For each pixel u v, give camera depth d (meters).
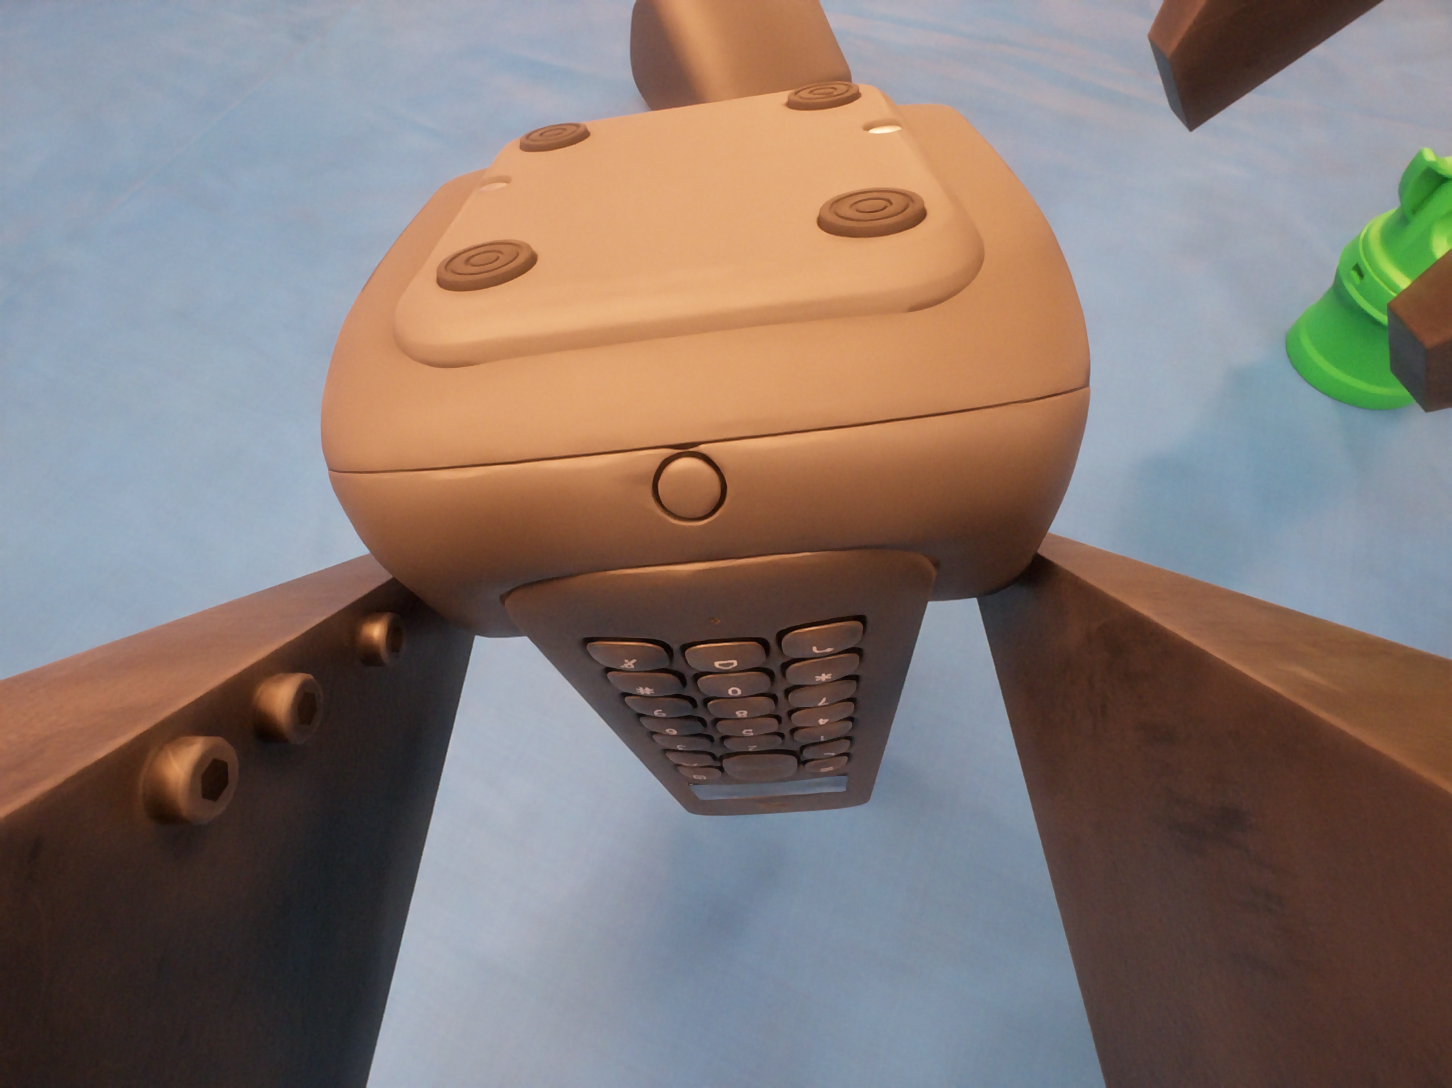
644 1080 0.191
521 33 0.423
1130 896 0.074
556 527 0.072
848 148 0.090
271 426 0.297
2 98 0.414
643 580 0.076
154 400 0.306
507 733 0.235
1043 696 0.094
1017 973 0.199
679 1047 0.194
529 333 0.071
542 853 0.218
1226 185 0.340
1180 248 0.323
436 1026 0.199
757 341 0.069
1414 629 0.239
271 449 0.291
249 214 0.358
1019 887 0.209
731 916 0.208
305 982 0.070
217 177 0.373
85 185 0.374
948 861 0.212
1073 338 0.068
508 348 0.071
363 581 0.087
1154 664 0.069
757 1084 0.190
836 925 0.206
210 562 0.268
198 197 0.366
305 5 0.447
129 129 0.395
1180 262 0.319
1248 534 0.257
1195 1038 0.064
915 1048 0.192
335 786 0.075
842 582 0.077
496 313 0.072
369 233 0.348
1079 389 0.069
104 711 0.054
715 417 0.068
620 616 0.081
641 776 0.227
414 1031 0.198
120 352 0.319
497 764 0.230
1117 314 0.306
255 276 0.338
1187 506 0.263
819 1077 0.190
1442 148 0.346
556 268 0.076
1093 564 0.089
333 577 0.089
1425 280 0.057
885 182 0.081
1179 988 0.066
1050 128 0.364
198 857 0.056
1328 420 0.278
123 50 0.432
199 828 0.056
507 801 0.225
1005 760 0.225
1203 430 0.278
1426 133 0.351
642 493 0.070
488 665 0.246
